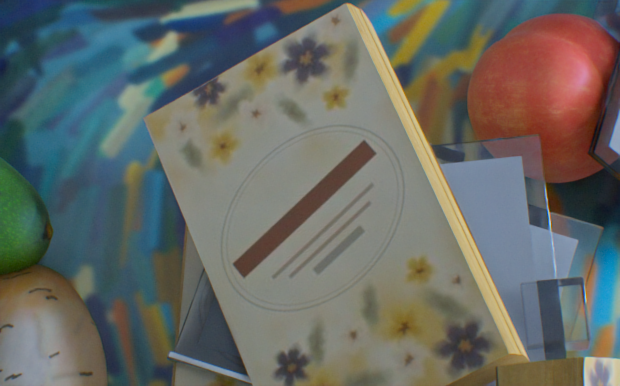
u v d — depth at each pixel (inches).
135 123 35.64
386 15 36.75
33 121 35.62
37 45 36.33
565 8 36.89
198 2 36.81
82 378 31.35
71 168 35.21
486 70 33.41
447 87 36.08
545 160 33.06
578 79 32.56
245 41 36.45
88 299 34.08
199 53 36.32
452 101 35.96
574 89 32.51
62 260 34.40
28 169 35.19
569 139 32.74
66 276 34.27
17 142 35.43
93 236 34.62
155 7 36.74
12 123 35.60
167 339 33.78
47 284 32.25
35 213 32.12
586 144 32.90
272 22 36.64
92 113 35.72
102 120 35.66
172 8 36.74
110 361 33.58
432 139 35.60
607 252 34.65
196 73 36.13
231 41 36.44
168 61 36.23
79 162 35.27
